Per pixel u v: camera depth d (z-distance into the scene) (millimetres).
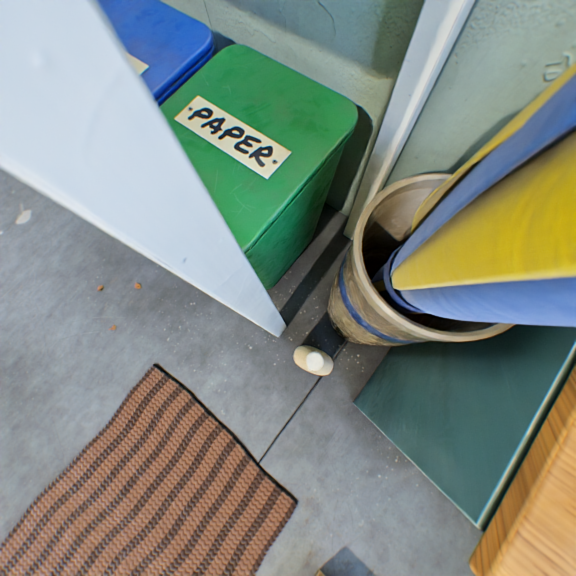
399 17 299
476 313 148
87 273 725
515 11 241
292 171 329
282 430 593
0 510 586
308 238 637
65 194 62
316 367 421
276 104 359
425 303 197
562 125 64
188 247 115
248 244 308
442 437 258
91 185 66
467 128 347
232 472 568
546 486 158
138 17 425
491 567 152
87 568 542
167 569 531
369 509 541
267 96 364
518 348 247
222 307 674
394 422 363
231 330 657
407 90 306
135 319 681
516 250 86
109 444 599
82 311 697
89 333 680
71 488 580
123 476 582
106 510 567
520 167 93
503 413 213
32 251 756
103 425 618
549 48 246
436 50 259
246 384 621
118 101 59
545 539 152
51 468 601
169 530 550
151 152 74
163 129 72
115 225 79
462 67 299
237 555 529
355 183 584
